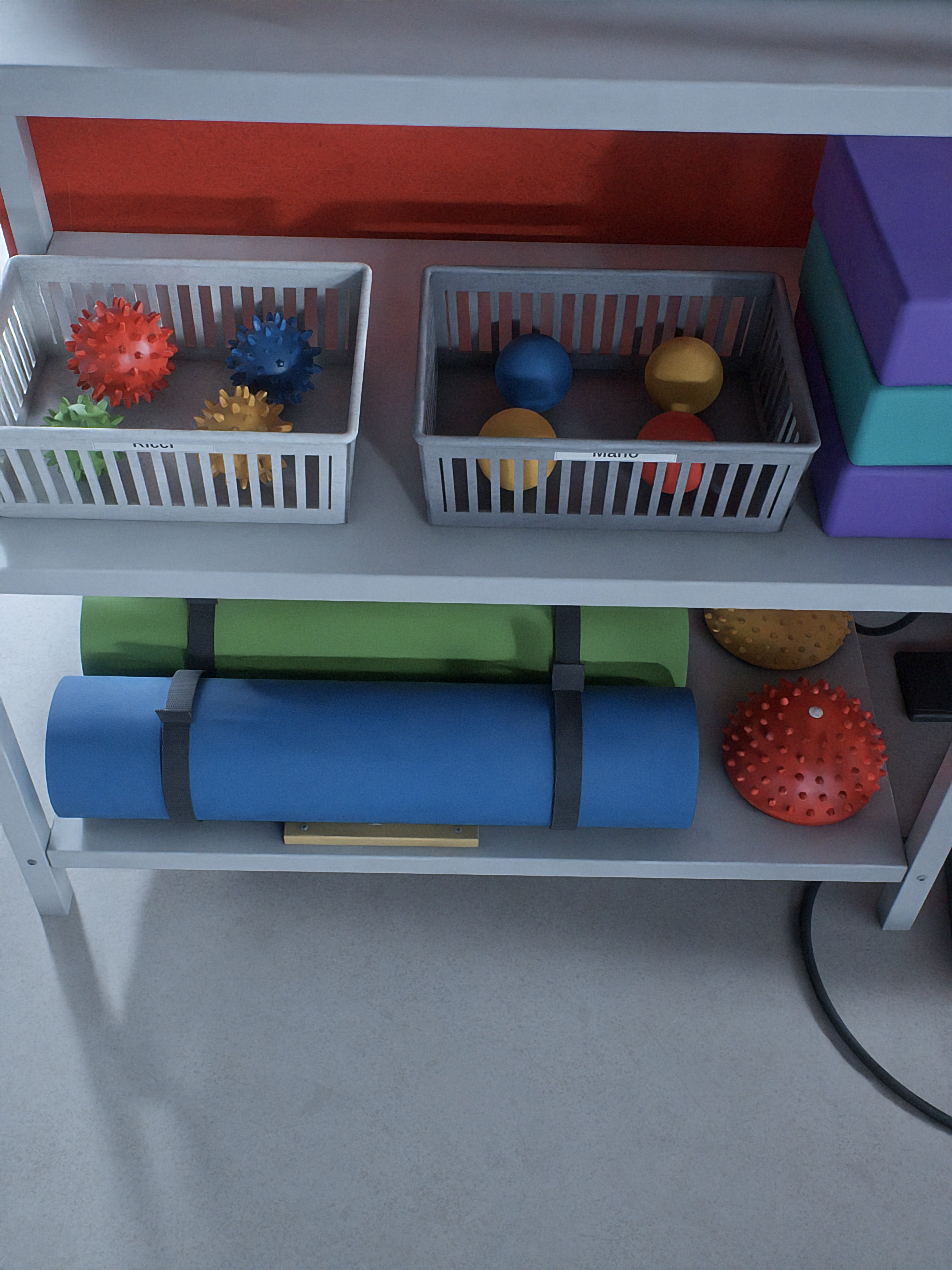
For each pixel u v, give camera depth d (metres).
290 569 1.084
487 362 1.238
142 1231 1.267
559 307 1.199
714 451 1.041
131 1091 1.350
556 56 0.796
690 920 1.481
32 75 0.780
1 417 1.130
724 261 1.357
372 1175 1.303
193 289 1.190
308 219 1.387
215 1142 1.320
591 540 1.111
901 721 1.657
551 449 1.046
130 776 1.310
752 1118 1.345
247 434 1.035
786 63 0.796
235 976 1.430
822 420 1.123
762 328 1.209
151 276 1.181
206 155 1.336
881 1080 1.367
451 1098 1.352
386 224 1.390
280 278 1.182
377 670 1.414
